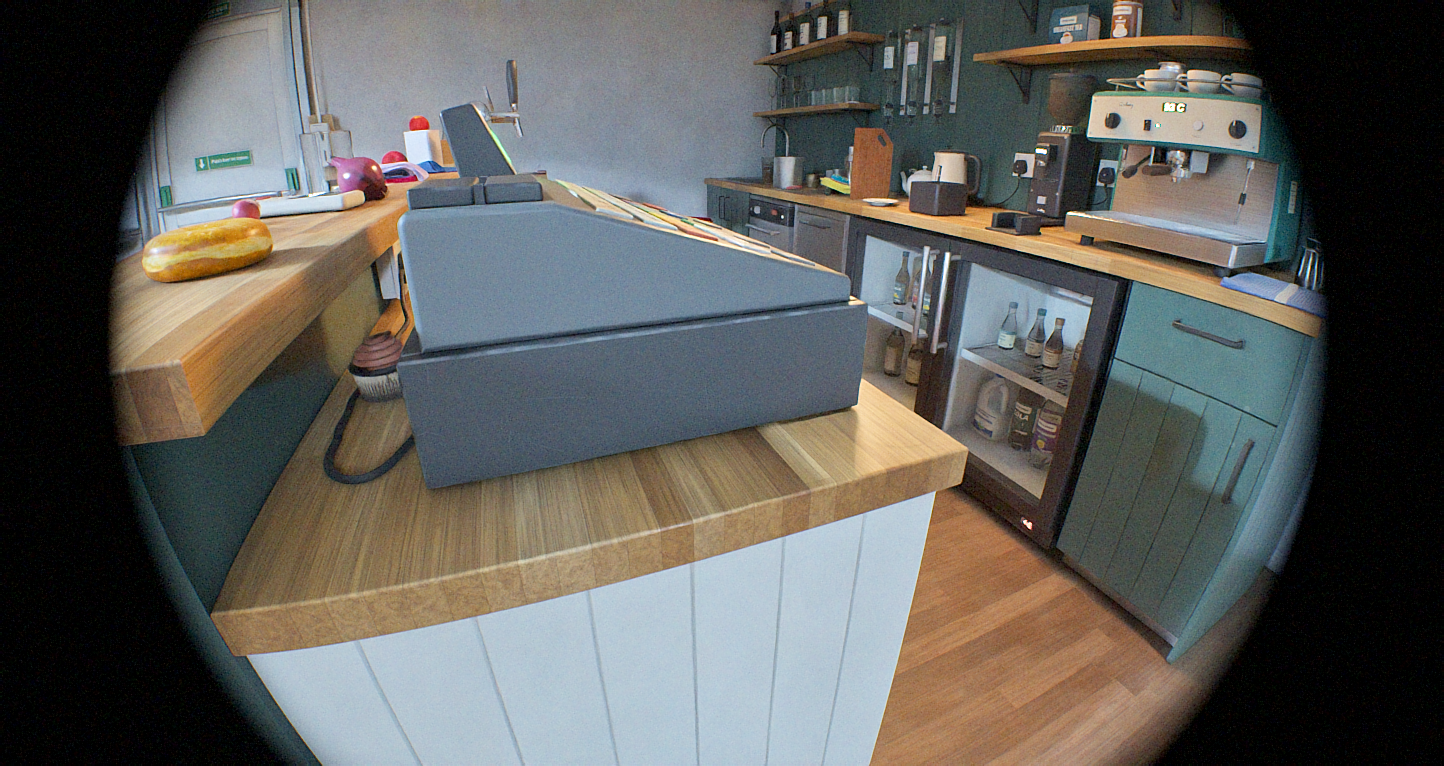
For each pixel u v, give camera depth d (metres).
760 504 0.366
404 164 1.245
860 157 2.243
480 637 0.335
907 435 0.449
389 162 1.490
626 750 0.426
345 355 0.588
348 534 0.325
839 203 2.221
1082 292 1.277
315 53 2.704
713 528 0.357
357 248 0.487
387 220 0.624
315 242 0.458
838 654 0.485
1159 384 1.123
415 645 0.317
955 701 1.097
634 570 0.344
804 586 0.431
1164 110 1.088
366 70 2.839
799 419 0.476
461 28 2.951
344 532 0.327
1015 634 1.256
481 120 0.465
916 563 0.479
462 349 0.354
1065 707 1.051
